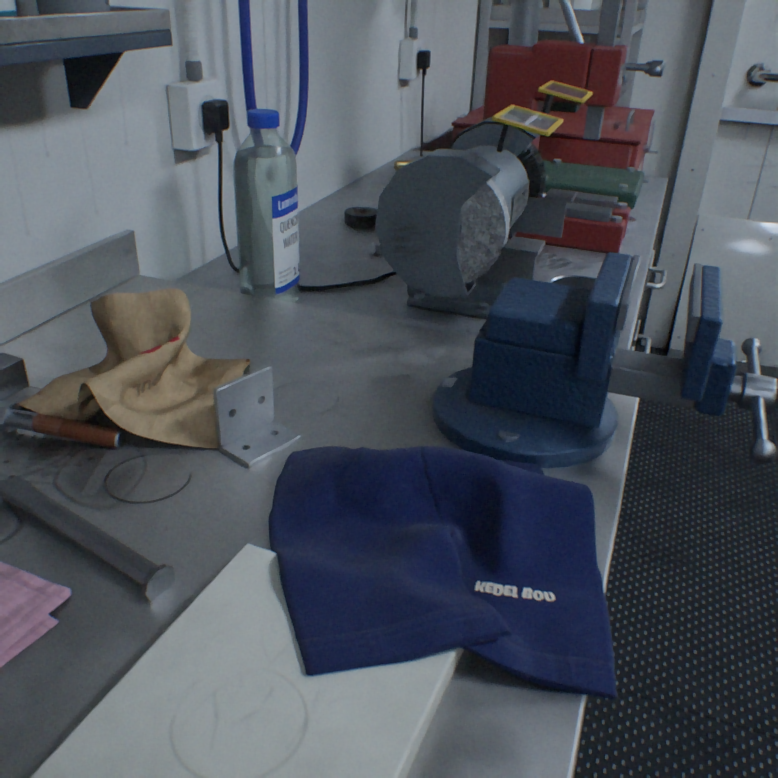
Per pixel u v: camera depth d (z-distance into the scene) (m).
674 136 2.768
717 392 0.632
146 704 0.413
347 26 1.523
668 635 1.725
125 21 0.750
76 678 0.451
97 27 0.717
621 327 0.596
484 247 0.952
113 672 0.456
